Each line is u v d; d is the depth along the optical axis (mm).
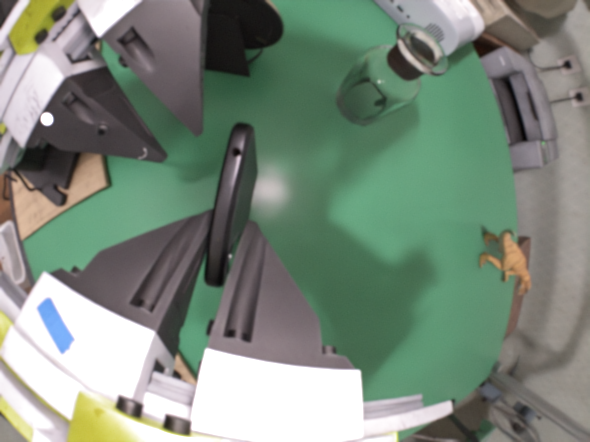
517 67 330
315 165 235
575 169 383
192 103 78
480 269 307
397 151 251
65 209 177
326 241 247
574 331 374
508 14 219
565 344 413
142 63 52
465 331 322
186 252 67
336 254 250
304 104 225
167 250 67
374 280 264
